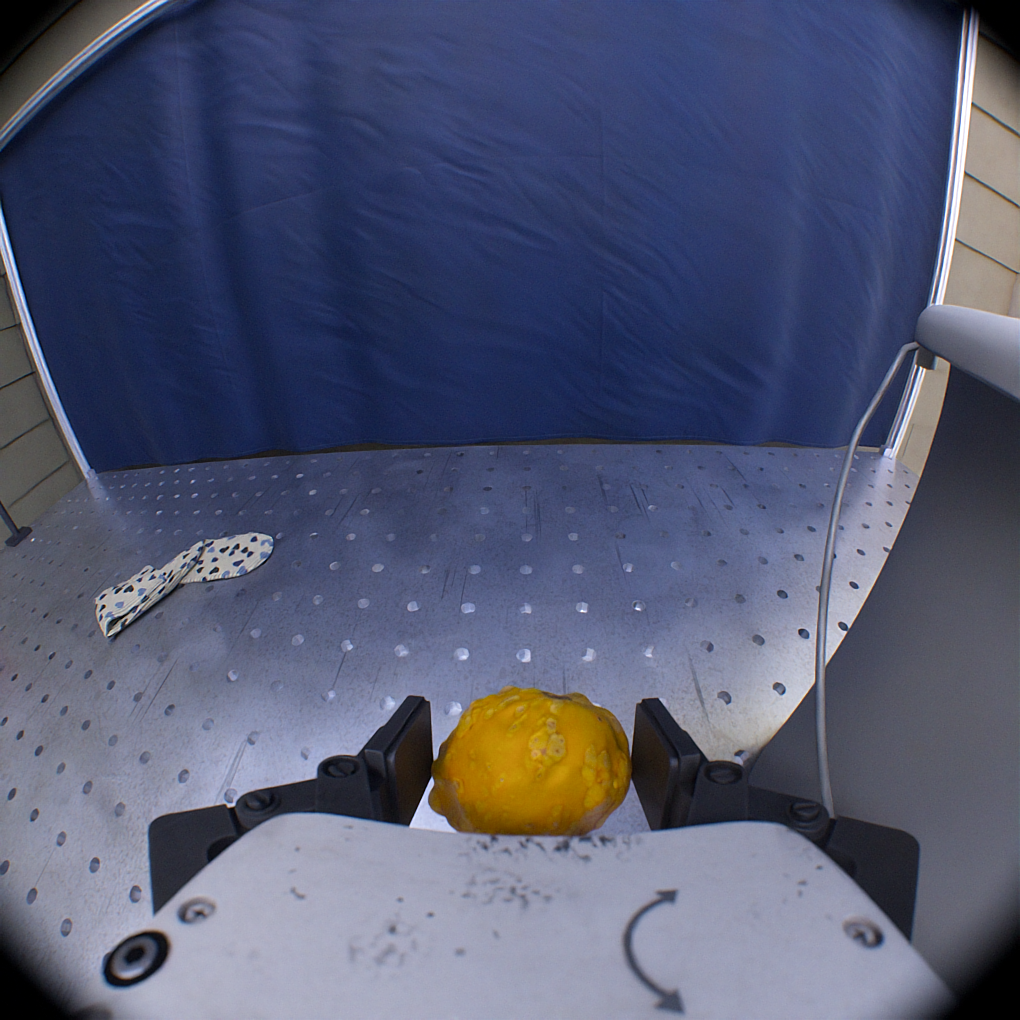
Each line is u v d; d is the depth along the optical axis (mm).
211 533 452
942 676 54
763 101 289
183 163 351
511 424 606
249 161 367
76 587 352
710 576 355
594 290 487
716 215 408
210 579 374
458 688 276
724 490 478
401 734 93
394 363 556
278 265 468
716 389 550
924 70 182
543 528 434
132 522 485
